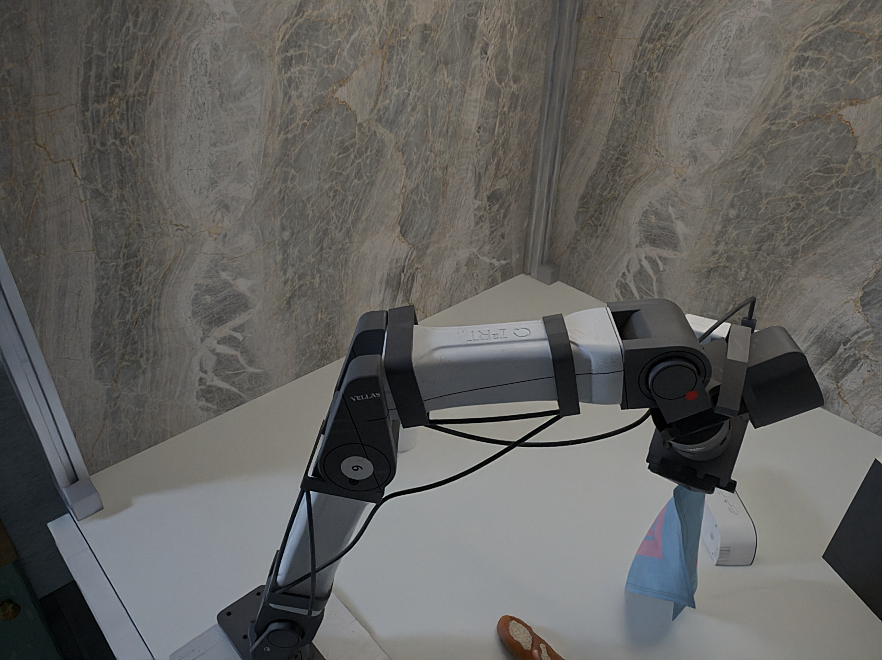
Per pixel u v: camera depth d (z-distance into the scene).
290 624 0.676
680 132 1.200
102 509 0.968
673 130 1.209
